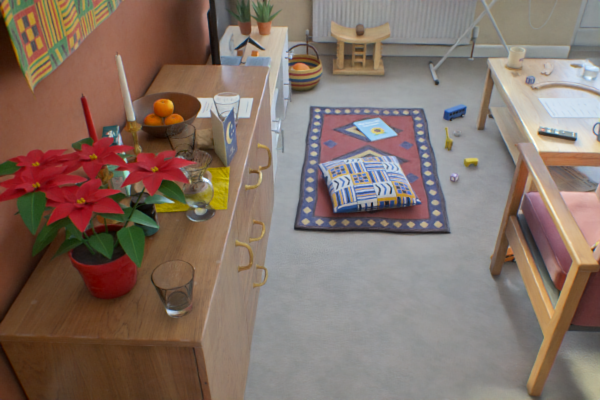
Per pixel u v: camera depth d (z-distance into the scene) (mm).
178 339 1151
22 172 1086
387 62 4362
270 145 2418
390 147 3322
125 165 1139
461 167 3158
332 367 2069
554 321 1770
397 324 2235
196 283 1280
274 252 2581
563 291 1709
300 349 2136
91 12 1429
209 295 1250
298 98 3857
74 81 1537
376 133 3435
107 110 1769
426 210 2823
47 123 1396
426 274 2465
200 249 1374
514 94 2896
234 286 1562
